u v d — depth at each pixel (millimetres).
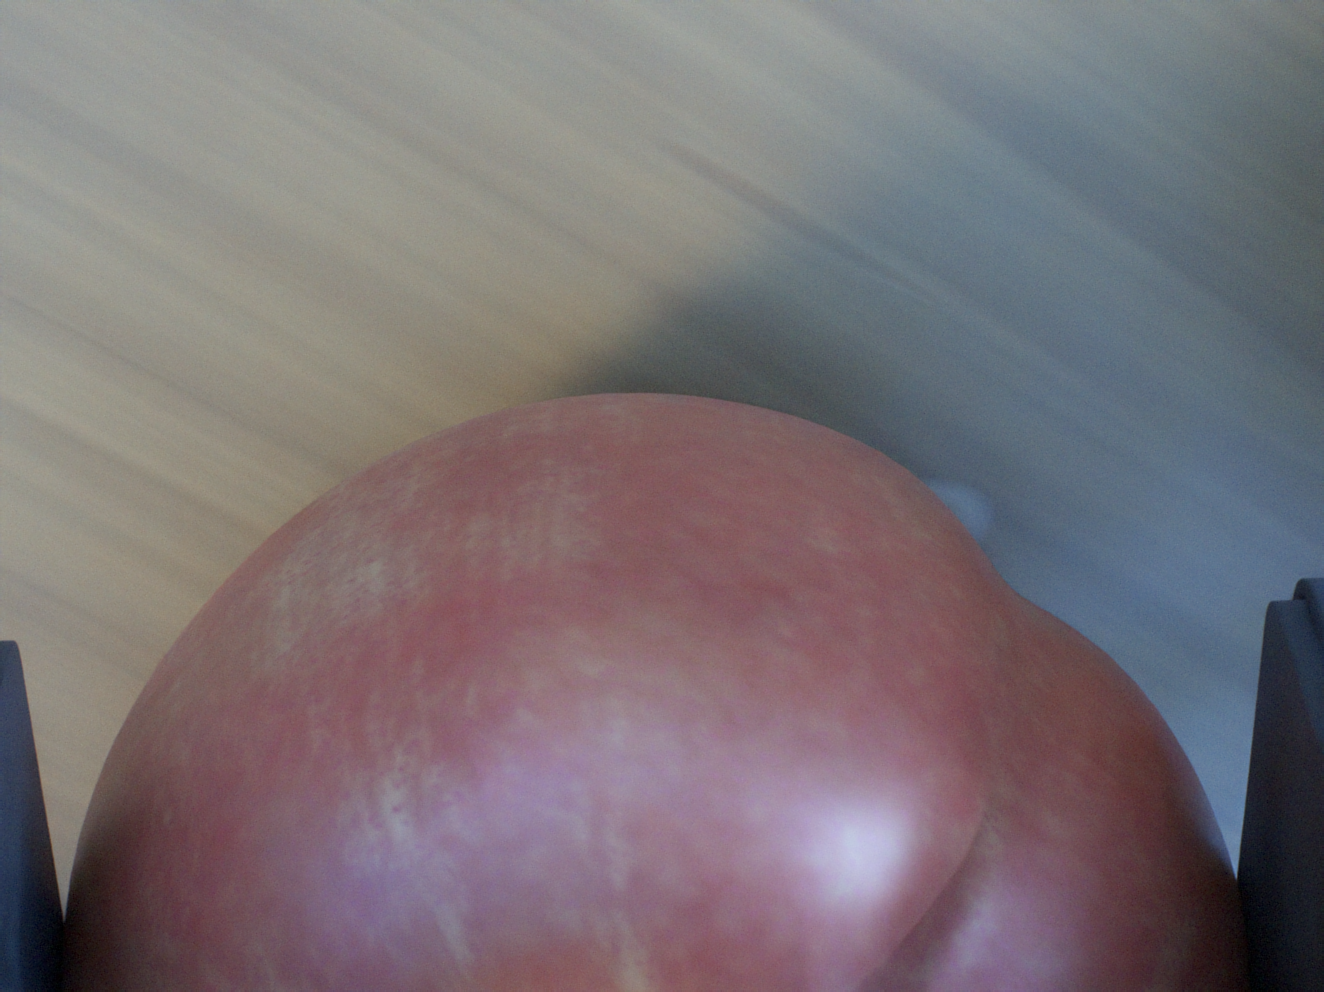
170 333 251
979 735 204
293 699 203
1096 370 257
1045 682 214
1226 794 271
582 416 221
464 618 200
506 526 206
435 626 200
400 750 196
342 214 248
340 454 255
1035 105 249
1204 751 269
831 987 193
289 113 245
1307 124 250
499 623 199
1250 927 218
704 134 248
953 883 199
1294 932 203
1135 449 259
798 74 247
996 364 256
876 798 196
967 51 247
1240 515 262
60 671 261
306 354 252
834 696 198
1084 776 209
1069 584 263
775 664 198
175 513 256
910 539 212
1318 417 259
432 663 198
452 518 209
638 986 191
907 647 203
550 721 194
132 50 243
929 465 259
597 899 191
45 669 260
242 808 201
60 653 260
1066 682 217
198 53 243
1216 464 260
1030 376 256
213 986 199
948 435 258
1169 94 249
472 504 210
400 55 244
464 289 251
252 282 250
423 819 193
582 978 191
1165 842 210
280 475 256
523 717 194
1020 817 204
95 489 255
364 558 210
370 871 194
